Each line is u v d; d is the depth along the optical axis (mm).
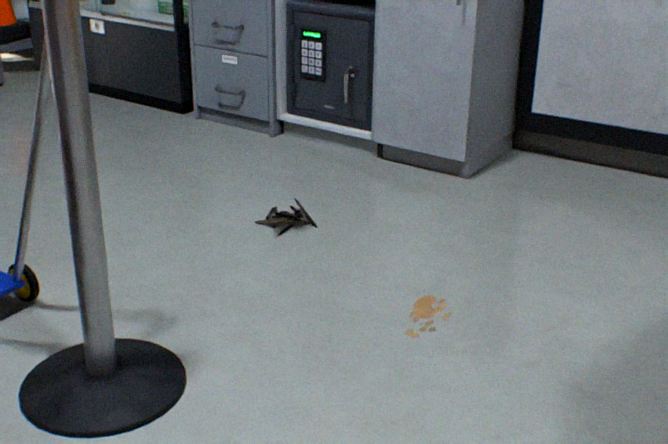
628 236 2476
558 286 2197
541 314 2068
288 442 1625
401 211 2627
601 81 2844
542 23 2881
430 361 1879
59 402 1688
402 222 2552
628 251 2386
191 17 3283
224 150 3119
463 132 2781
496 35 2781
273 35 3103
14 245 2389
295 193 2751
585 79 2870
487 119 2886
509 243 2427
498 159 3056
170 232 2475
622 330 2004
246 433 1649
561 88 2923
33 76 4040
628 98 2818
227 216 2582
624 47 2769
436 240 2441
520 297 2143
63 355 1849
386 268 2281
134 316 2044
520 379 1820
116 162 2996
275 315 2053
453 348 1928
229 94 3246
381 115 2939
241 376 1822
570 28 2838
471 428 1668
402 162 3015
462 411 1717
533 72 2946
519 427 1672
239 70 3235
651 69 2748
